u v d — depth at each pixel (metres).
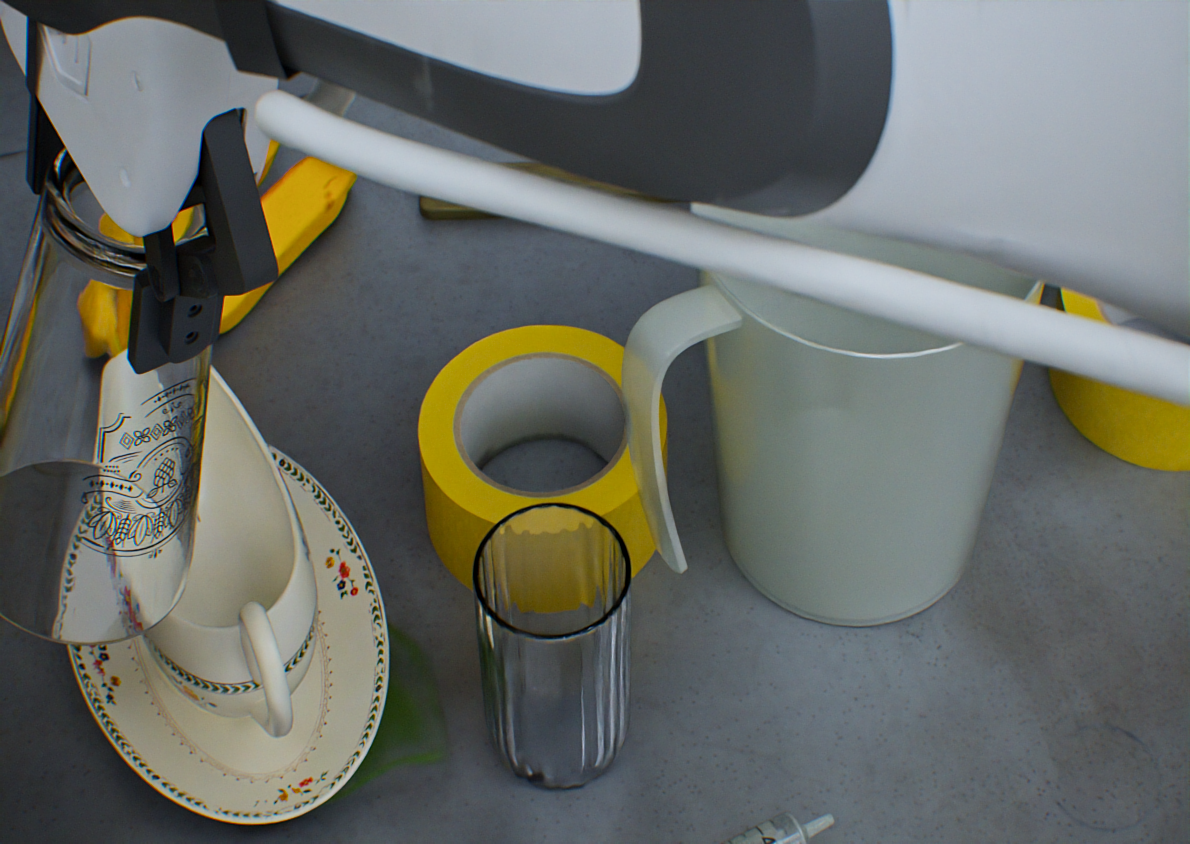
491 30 0.358
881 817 0.979
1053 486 1.096
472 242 1.208
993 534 1.078
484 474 1.037
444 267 1.196
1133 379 0.327
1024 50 0.320
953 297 0.344
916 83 0.329
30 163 0.747
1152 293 0.337
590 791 0.990
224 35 0.398
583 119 0.354
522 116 0.363
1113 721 1.008
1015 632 1.041
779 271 0.359
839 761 0.998
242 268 0.655
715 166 0.343
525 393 1.096
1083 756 0.997
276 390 1.143
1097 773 0.991
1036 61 0.320
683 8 0.331
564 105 0.355
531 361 1.084
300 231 1.183
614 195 0.375
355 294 1.185
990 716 1.011
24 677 1.031
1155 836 0.969
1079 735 1.004
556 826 0.979
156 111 0.629
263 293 1.177
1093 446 1.112
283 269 1.185
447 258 1.201
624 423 1.056
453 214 1.215
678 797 0.987
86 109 0.657
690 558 1.071
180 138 0.640
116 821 0.981
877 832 0.974
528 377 1.090
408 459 1.112
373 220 1.220
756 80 0.330
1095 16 0.313
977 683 1.023
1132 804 0.980
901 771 0.994
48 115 0.685
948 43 0.324
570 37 0.348
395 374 1.148
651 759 1.000
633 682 1.027
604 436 1.100
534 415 1.107
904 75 0.328
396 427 1.126
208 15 0.407
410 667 1.033
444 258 1.201
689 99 0.338
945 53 0.325
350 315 1.175
